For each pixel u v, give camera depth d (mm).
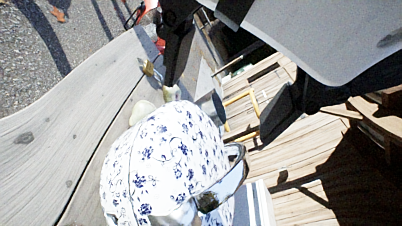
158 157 149
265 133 103
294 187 1795
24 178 150
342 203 1291
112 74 358
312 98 72
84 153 237
